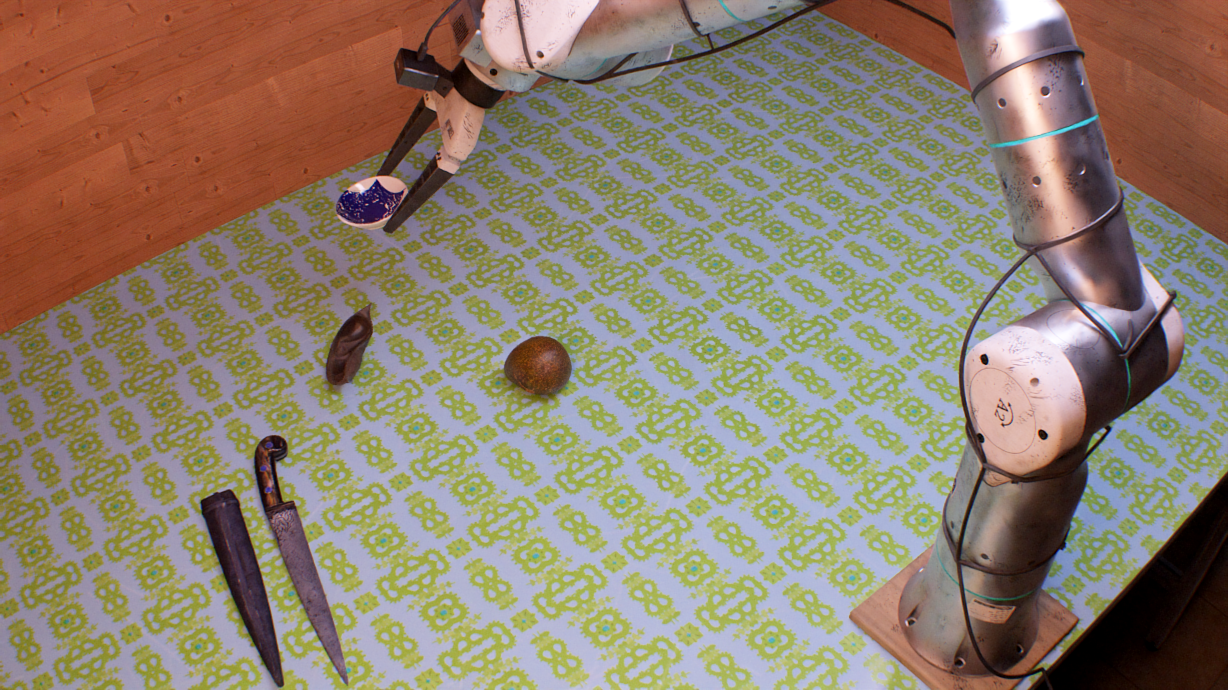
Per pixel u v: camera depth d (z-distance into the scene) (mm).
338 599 1251
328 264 1680
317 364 1526
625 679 1182
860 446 1420
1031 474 966
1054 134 912
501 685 1175
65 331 1574
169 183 1648
